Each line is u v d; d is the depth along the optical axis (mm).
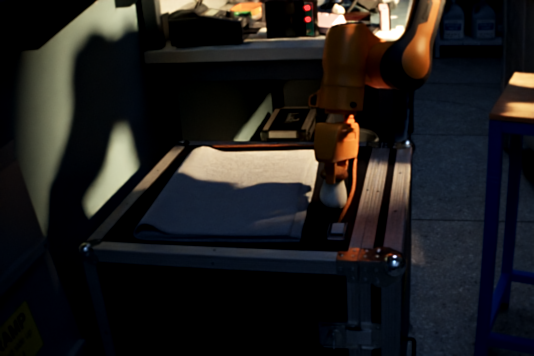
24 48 1301
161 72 1883
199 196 1503
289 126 2999
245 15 1892
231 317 1334
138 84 1864
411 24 1307
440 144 3521
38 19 1270
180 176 1560
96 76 1623
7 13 1254
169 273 1323
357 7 2248
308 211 1427
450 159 3328
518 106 1612
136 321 1390
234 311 1327
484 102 4112
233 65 1836
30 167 1353
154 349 1411
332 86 1349
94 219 1628
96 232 1401
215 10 1895
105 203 1684
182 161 1740
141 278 1343
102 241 1361
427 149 3470
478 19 5009
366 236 1306
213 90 2507
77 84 1534
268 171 1605
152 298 1357
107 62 1678
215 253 1288
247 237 1326
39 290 1278
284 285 1279
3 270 1180
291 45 1778
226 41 1833
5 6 1247
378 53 1342
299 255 1259
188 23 1829
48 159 1420
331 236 1311
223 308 1330
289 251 1275
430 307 2201
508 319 2098
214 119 2526
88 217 1598
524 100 1652
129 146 1816
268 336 1334
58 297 1336
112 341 1425
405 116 3227
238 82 2826
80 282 1560
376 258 1226
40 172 1390
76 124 1535
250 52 1787
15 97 1294
